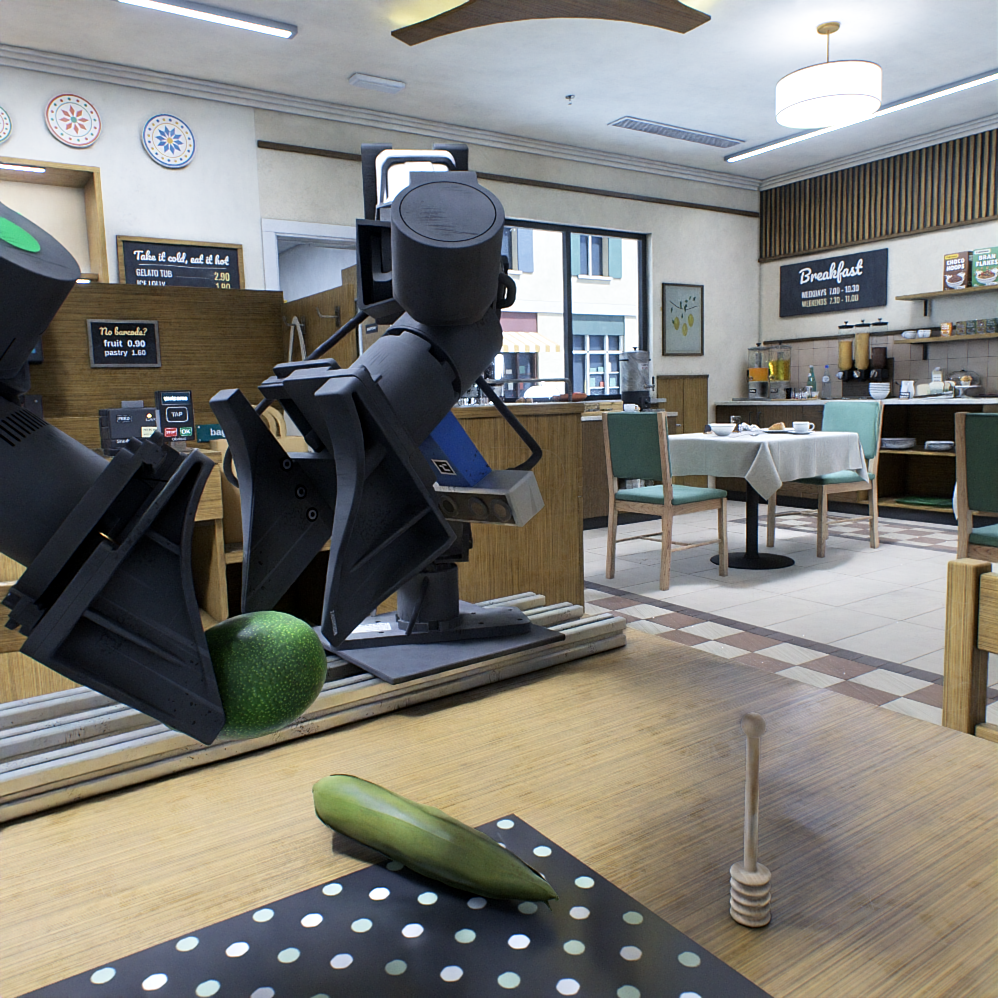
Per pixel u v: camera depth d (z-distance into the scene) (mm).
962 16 4324
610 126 5956
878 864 475
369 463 382
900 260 6681
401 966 401
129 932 434
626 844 504
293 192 5293
